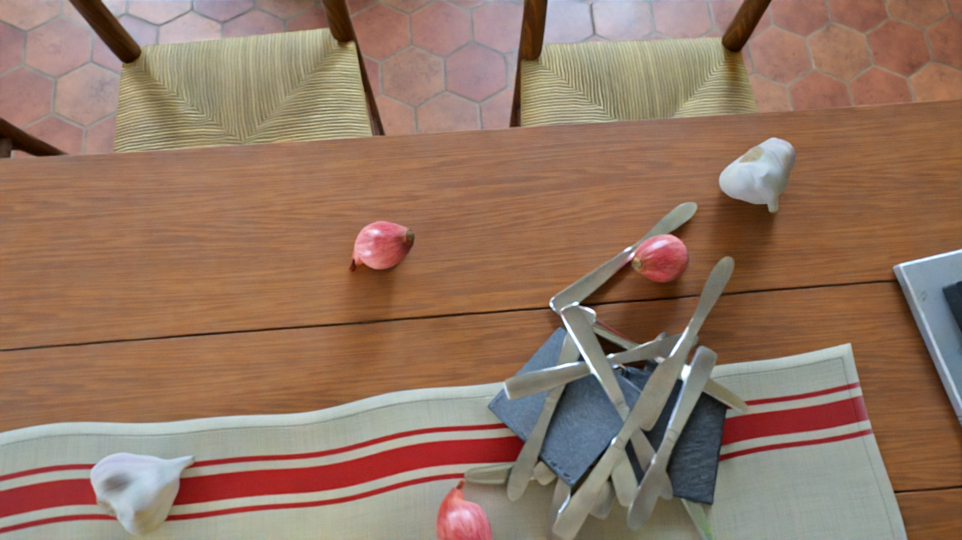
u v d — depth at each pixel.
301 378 0.507
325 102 0.912
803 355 0.522
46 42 1.431
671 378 0.459
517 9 1.493
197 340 0.512
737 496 0.492
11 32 1.435
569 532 0.464
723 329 0.528
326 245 0.537
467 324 0.523
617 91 0.931
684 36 1.487
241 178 0.551
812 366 0.520
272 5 1.476
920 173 0.572
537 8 0.849
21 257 0.526
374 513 0.480
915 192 0.567
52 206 0.539
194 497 0.479
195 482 0.482
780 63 1.476
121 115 0.908
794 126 0.581
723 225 0.553
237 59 0.927
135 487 0.433
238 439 0.491
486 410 0.503
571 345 0.497
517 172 0.560
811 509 0.491
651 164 0.566
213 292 0.523
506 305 0.528
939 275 0.534
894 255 0.550
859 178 0.569
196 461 0.486
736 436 0.503
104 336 0.511
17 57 1.419
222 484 0.482
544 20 0.879
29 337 0.509
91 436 0.489
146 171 0.550
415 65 1.445
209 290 0.523
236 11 1.469
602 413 0.476
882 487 0.496
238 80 0.917
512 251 0.540
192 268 0.528
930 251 0.552
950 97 1.464
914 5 1.529
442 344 0.518
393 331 0.519
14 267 0.524
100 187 0.545
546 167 0.562
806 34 1.499
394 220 0.545
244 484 0.483
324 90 0.917
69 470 0.482
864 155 0.575
